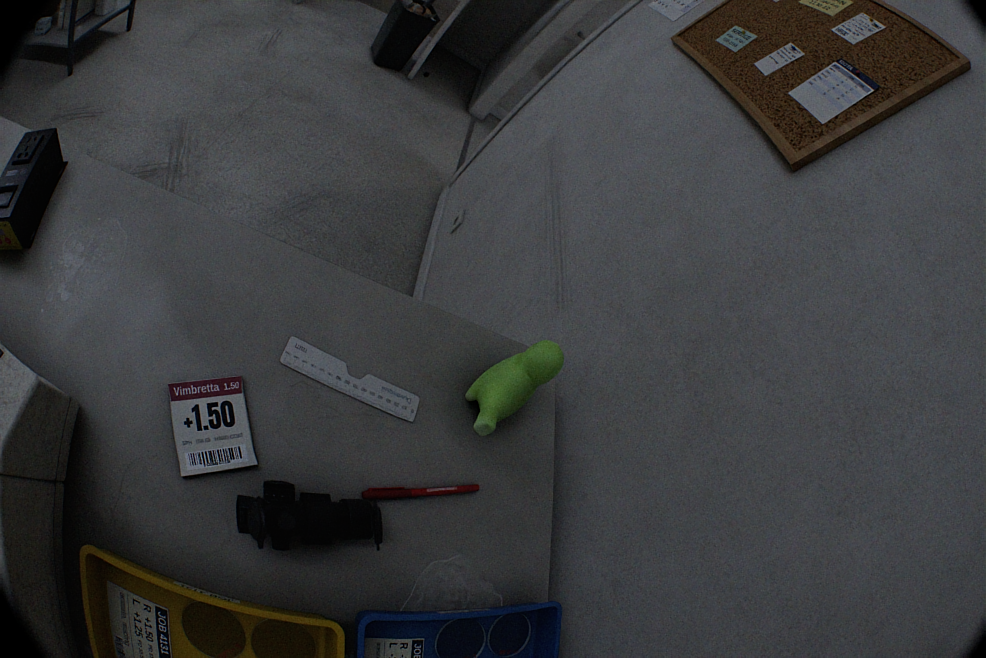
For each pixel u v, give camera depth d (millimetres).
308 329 343
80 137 551
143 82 807
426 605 301
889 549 140
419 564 319
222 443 241
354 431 337
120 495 155
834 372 264
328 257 1323
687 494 361
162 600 137
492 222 1127
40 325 122
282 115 1362
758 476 299
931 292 173
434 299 1311
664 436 419
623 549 395
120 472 163
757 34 420
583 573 423
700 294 445
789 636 179
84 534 106
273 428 285
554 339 673
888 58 180
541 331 715
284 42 1491
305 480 286
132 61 731
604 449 489
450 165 2013
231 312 291
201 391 243
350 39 1888
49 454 88
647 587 342
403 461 358
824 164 312
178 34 952
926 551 100
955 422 122
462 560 350
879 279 235
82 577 71
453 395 429
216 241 297
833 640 136
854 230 269
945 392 141
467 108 2406
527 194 995
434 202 1813
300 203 1308
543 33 1799
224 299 290
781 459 285
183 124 980
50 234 136
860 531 178
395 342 405
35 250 118
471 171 1581
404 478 351
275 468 272
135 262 225
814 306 303
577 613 396
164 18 856
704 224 471
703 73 546
